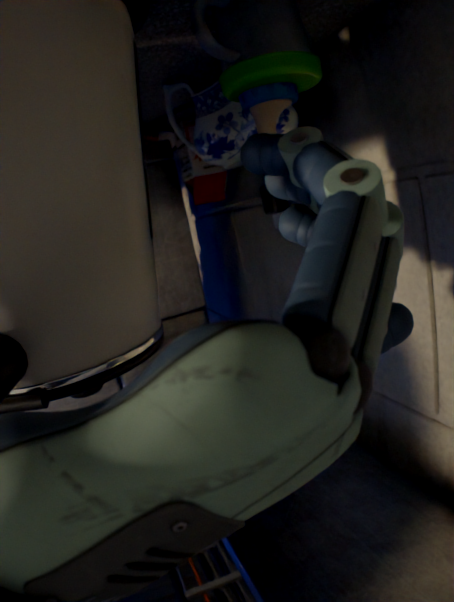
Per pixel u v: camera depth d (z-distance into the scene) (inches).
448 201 11.40
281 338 2.42
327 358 2.51
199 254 40.08
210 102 14.65
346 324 2.63
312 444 2.72
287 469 2.78
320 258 2.85
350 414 2.87
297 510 16.37
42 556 2.26
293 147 3.80
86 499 2.30
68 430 2.54
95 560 2.31
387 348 4.73
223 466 2.36
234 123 14.23
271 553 14.19
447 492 14.27
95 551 2.29
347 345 2.63
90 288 6.67
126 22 6.93
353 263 2.78
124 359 7.33
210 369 2.36
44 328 6.33
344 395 2.62
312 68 9.27
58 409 26.15
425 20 9.56
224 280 34.83
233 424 2.33
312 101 16.36
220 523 2.74
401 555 12.36
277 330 2.48
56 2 5.30
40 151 5.74
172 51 12.77
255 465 2.43
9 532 2.22
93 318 6.78
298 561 13.47
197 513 2.43
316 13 11.34
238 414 2.32
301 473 3.07
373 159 14.09
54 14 5.33
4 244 5.80
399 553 12.48
